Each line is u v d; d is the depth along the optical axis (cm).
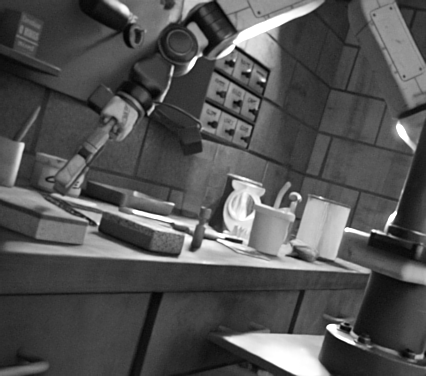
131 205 138.8
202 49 81.1
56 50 136.7
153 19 160.0
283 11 83.8
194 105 165.7
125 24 141.9
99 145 73.6
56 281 64.5
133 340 82.7
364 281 160.8
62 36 137.0
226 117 177.1
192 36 79.0
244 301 107.9
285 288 117.3
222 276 94.8
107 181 166.0
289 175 260.0
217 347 104.3
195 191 203.4
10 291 59.6
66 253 65.3
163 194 189.0
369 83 264.6
